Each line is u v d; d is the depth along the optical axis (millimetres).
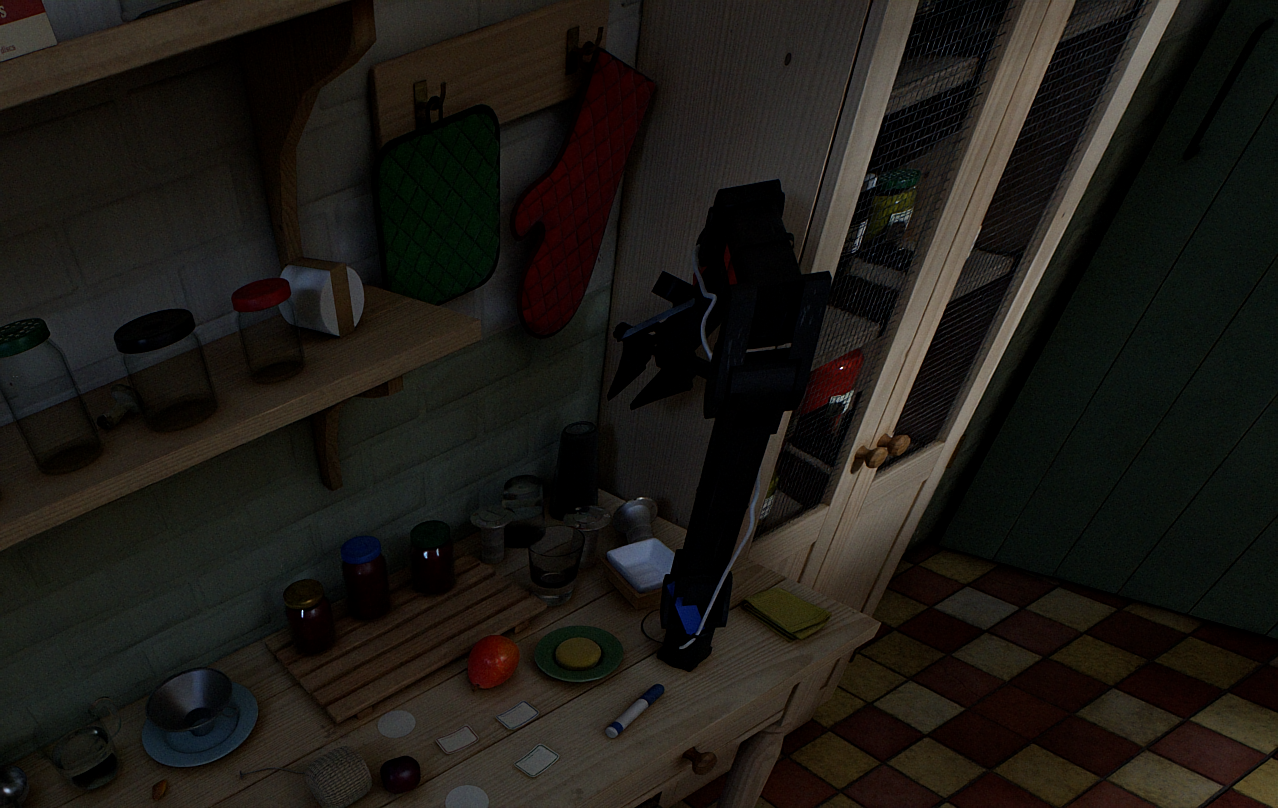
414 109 837
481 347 1095
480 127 854
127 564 1042
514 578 1205
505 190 964
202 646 1195
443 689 1065
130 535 1017
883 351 1055
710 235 812
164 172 782
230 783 1026
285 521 1122
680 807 1810
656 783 1029
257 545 1127
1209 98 1410
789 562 1303
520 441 1243
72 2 669
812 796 1757
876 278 1148
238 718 1093
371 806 948
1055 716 1768
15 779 1085
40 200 746
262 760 1043
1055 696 1805
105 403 832
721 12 829
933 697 1875
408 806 936
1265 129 1383
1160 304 1606
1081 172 1002
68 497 686
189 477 1005
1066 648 1892
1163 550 1835
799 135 821
